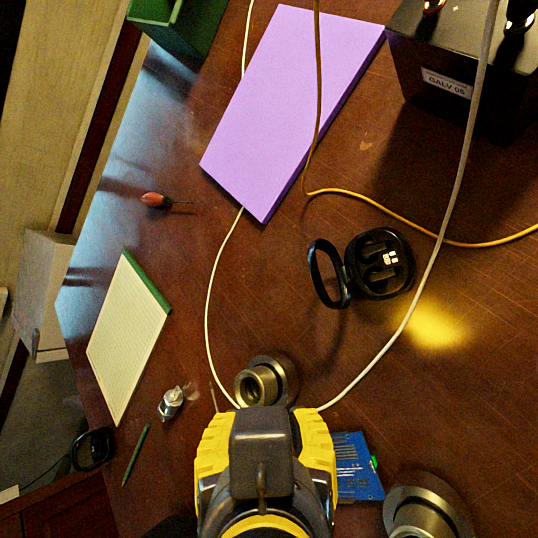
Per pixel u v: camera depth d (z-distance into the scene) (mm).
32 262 1095
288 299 307
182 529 328
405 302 235
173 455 408
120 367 514
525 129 197
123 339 516
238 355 346
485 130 199
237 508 96
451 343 213
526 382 186
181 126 465
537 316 185
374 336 248
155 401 447
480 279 205
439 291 220
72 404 1071
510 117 168
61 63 983
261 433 93
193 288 411
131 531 459
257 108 346
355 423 252
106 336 559
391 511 202
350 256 244
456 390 209
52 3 886
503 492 188
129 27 1027
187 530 326
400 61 199
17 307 1185
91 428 581
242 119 361
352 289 264
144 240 509
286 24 328
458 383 208
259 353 326
